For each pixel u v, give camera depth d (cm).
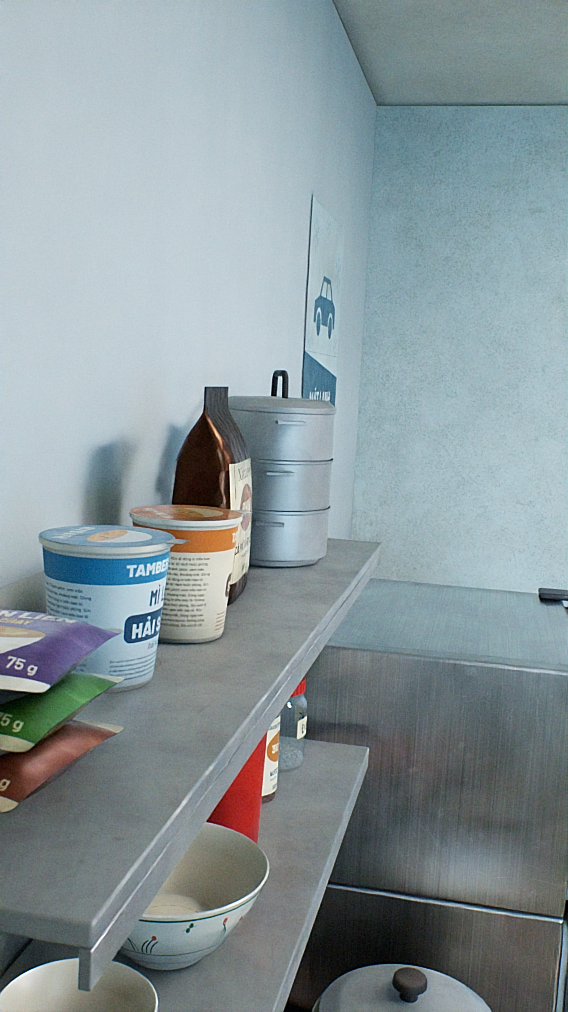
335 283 225.2
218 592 81.6
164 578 69.6
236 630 86.3
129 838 46.9
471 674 142.7
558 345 267.7
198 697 67.9
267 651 80.2
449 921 147.4
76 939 39.7
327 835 113.8
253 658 78.0
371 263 275.7
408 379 277.0
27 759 49.7
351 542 137.1
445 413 275.9
